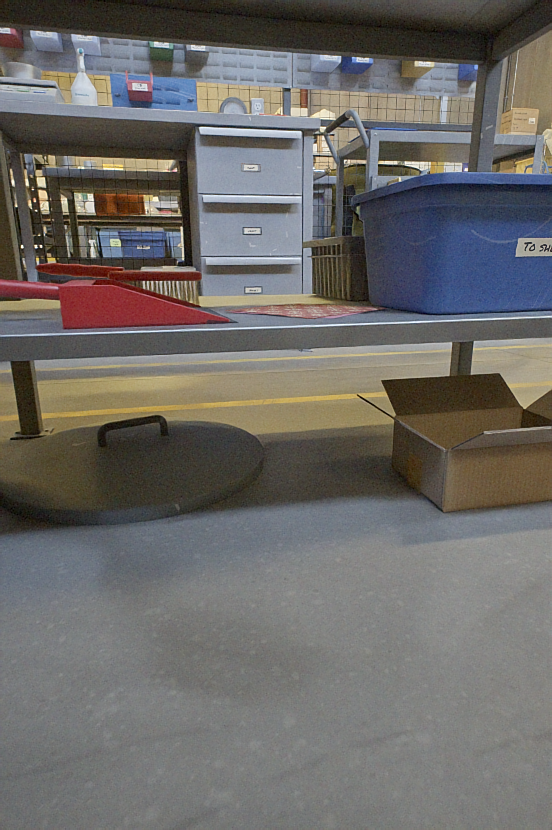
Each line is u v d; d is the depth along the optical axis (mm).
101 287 627
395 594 620
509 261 744
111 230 7854
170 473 878
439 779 402
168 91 2329
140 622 576
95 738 439
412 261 766
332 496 877
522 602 605
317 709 463
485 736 438
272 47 1103
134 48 2326
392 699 473
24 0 995
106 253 6211
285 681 494
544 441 818
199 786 398
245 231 2113
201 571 668
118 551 717
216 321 675
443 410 986
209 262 2083
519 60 8860
